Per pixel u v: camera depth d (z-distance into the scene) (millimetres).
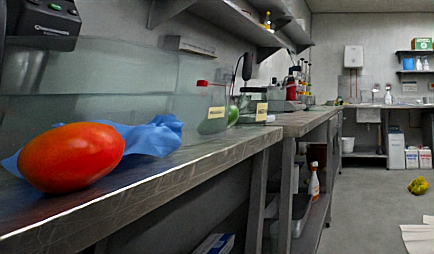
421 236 1564
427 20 4074
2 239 156
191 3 935
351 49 3697
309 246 1113
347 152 3146
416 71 3612
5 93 411
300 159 2674
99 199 210
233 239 1109
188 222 1141
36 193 227
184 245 1123
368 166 3178
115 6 803
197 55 1092
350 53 3684
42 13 440
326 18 4139
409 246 1460
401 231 1632
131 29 854
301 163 2470
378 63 3940
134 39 864
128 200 233
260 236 606
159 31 968
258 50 1922
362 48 3704
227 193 1464
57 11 464
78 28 489
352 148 3192
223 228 1273
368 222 1745
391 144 3099
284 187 714
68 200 208
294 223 1178
